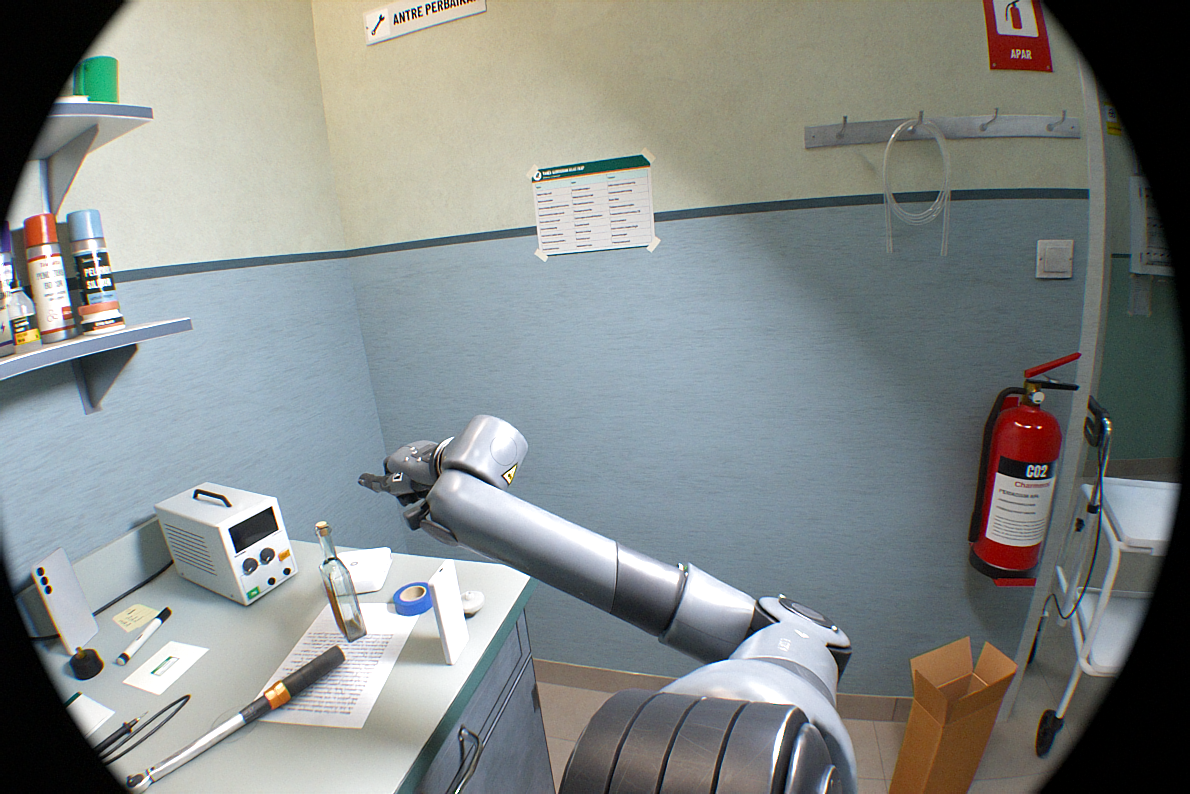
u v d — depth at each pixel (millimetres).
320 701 612
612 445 1428
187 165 1005
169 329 768
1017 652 1262
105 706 581
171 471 985
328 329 1424
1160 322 2253
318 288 1387
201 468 1052
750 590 1436
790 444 1291
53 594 659
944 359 1134
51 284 692
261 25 1152
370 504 1583
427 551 1730
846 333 1181
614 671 1647
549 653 1710
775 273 1189
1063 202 971
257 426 1197
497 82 1237
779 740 173
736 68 1087
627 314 1313
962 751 1068
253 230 1180
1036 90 924
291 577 892
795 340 1218
